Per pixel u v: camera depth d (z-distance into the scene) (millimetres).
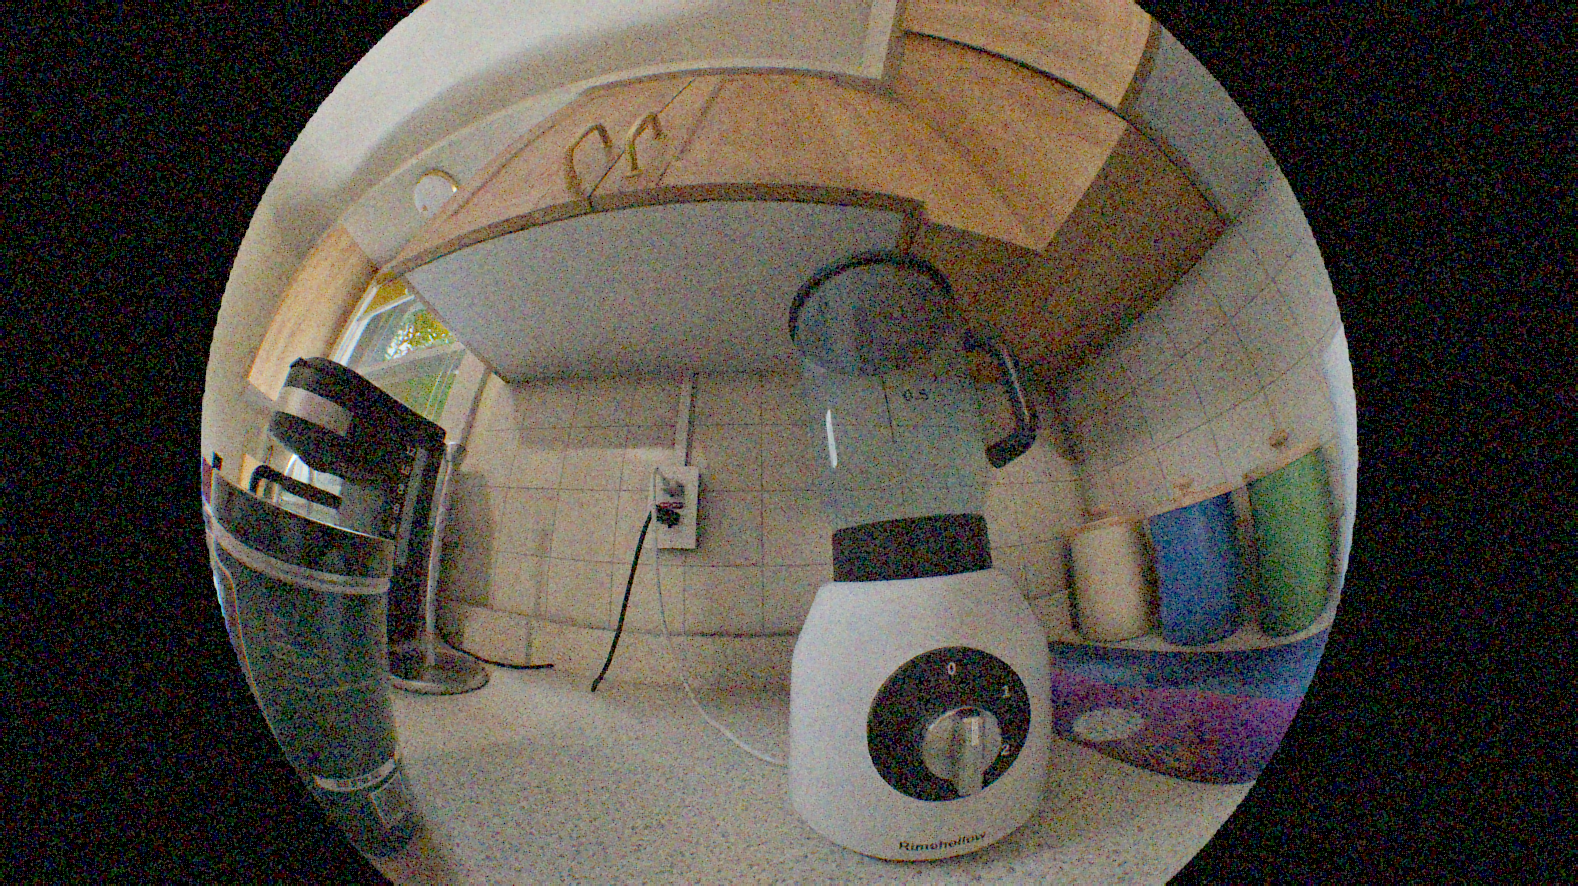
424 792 59
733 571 430
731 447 493
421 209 528
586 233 276
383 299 623
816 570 436
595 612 396
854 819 96
